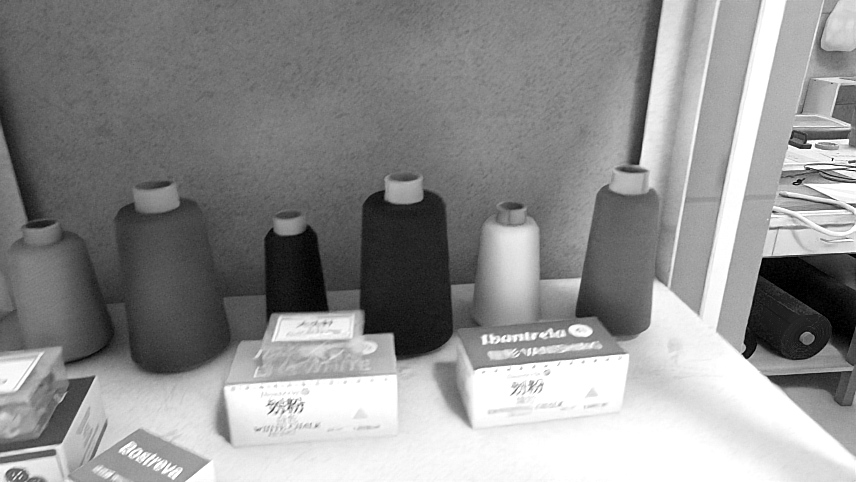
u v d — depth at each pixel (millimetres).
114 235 608
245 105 576
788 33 601
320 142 597
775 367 2320
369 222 482
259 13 548
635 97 618
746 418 448
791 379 2560
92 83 554
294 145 596
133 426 440
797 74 617
